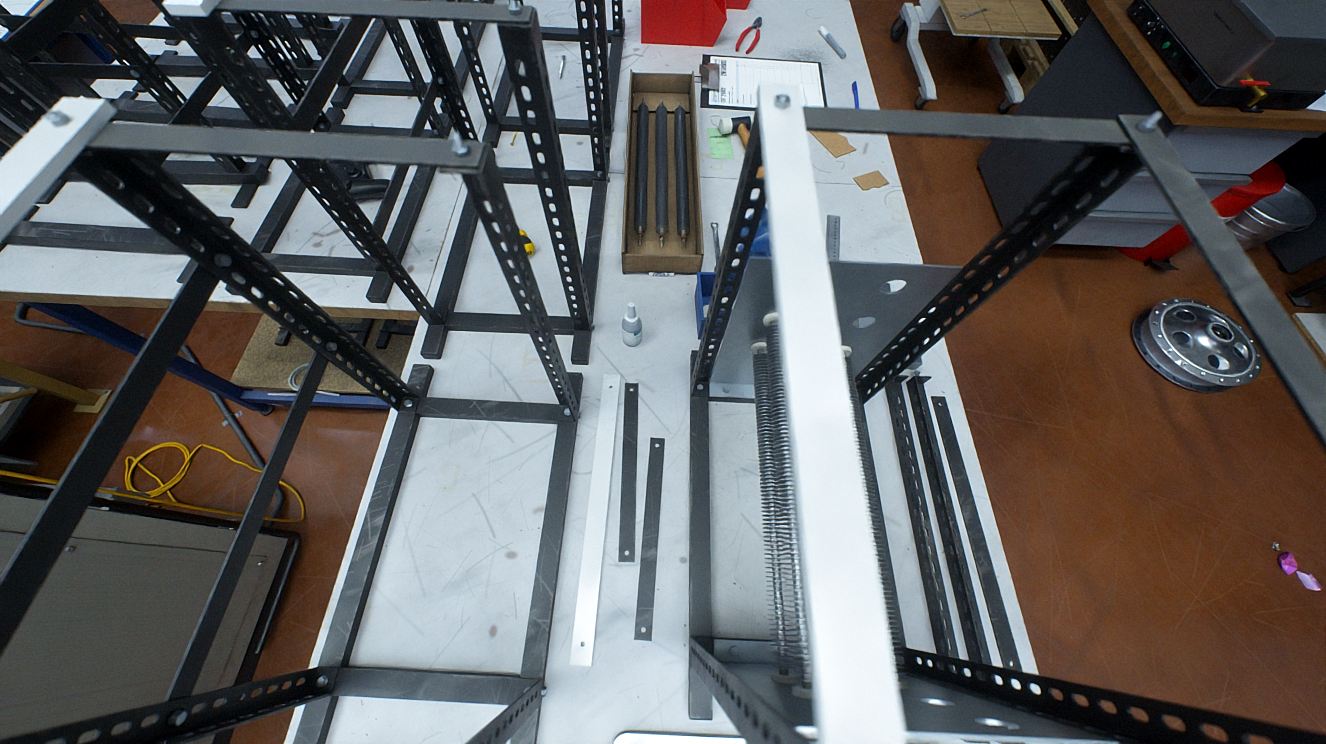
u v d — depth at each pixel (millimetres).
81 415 1656
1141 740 330
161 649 1048
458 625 656
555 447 755
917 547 712
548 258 956
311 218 991
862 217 1026
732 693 345
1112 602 1454
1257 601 1464
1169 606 1452
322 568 1449
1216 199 1781
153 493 1531
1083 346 1877
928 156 2372
